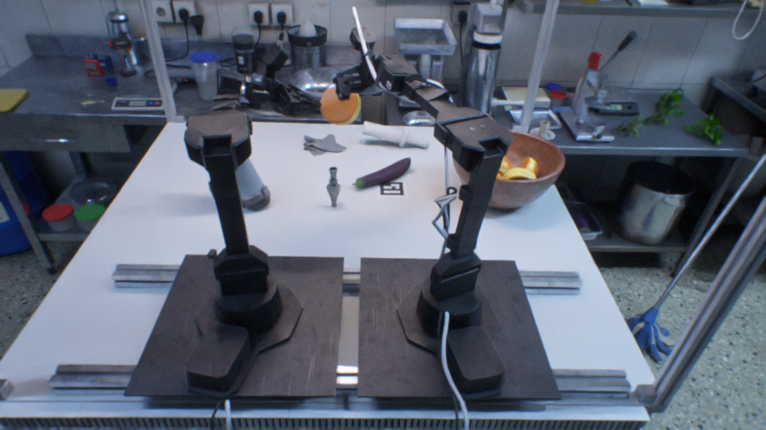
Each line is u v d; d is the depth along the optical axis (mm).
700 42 2440
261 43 2341
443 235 956
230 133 785
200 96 2064
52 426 950
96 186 2600
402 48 2003
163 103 1793
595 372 1002
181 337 1022
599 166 2844
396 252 1324
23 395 959
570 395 994
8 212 2406
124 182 2638
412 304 1106
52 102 1966
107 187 2597
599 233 2432
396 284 1165
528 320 1095
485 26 1964
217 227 1377
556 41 2410
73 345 1053
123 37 2144
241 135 784
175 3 2197
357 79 1134
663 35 2413
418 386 953
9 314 2234
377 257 1306
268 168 1625
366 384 952
